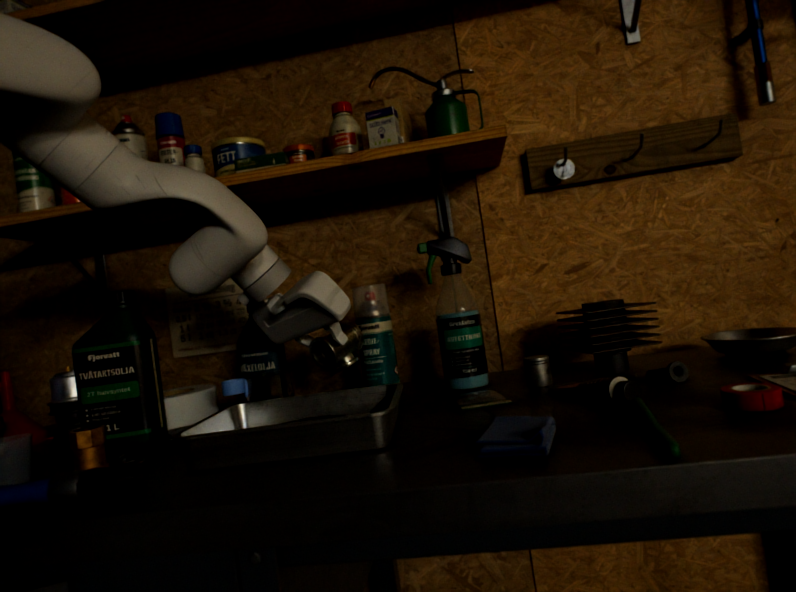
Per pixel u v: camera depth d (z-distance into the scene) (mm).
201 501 490
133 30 981
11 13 909
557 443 517
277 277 776
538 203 1021
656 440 465
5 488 544
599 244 1005
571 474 430
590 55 1010
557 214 1016
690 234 984
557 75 1018
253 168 901
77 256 1152
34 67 485
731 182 975
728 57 977
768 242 966
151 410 788
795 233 960
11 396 947
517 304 1025
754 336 866
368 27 1069
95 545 486
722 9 979
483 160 966
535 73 1024
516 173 1027
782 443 434
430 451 548
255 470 569
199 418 914
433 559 1043
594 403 658
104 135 593
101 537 485
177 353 1112
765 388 553
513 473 450
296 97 1088
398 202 1058
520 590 1021
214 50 1093
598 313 843
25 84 479
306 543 459
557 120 1017
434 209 1048
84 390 777
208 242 668
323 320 778
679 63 989
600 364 855
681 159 966
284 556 494
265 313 839
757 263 968
